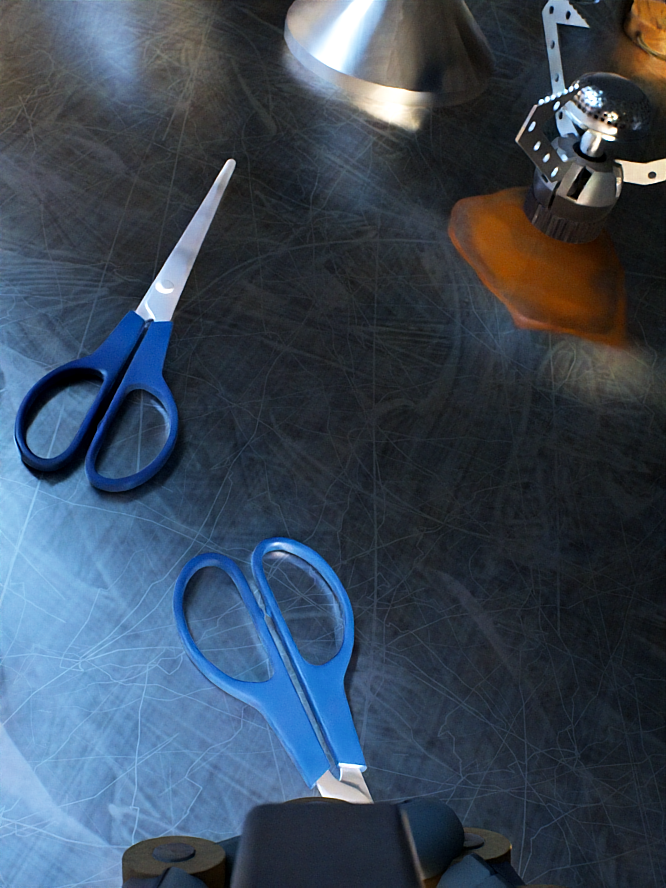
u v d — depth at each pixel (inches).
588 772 10.87
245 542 11.97
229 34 19.62
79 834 9.41
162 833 9.58
